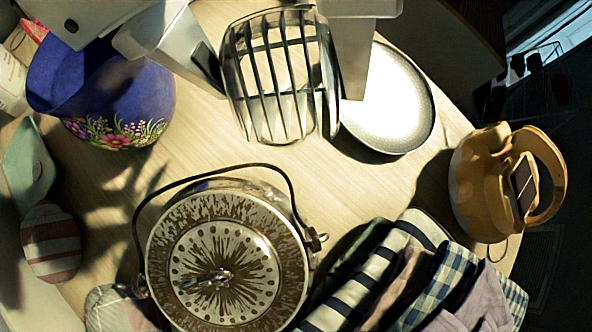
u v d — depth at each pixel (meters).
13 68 0.117
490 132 0.175
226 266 0.098
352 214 0.208
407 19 0.734
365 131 0.223
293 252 0.110
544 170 0.851
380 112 0.237
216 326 0.092
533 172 0.168
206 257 0.098
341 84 0.076
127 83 0.103
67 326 0.101
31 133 0.154
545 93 0.767
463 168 0.190
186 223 0.103
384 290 0.142
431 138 0.248
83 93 0.076
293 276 0.106
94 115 0.096
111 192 0.171
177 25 0.065
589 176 0.481
